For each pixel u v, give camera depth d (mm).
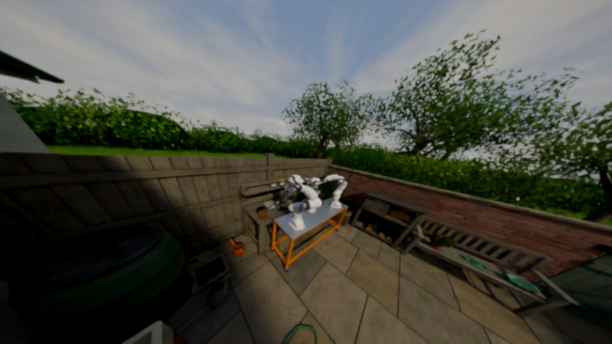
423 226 2011
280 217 1455
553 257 1356
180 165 1024
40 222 692
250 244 1742
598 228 1157
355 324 1072
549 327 1245
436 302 1331
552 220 1311
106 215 853
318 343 939
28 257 630
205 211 1353
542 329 1220
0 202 597
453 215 1806
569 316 1377
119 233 789
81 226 798
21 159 592
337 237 2128
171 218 1145
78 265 589
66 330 607
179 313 994
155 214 1030
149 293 759
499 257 1609
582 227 1216
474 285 1593
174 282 909
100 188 789
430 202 1944
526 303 1451
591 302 1273
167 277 837
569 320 1334
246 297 1153
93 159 723
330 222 2544
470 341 1065
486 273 1423
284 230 1244
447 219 1860
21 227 650
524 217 1419
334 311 1139
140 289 708
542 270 1422
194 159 1074
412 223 1776
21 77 838
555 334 1195
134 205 936
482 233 1660
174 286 925
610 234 1140
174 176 1024
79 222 786
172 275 873
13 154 571
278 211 1556
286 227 1293
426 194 1955
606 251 1162
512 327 1204
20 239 662
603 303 1223
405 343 1001
